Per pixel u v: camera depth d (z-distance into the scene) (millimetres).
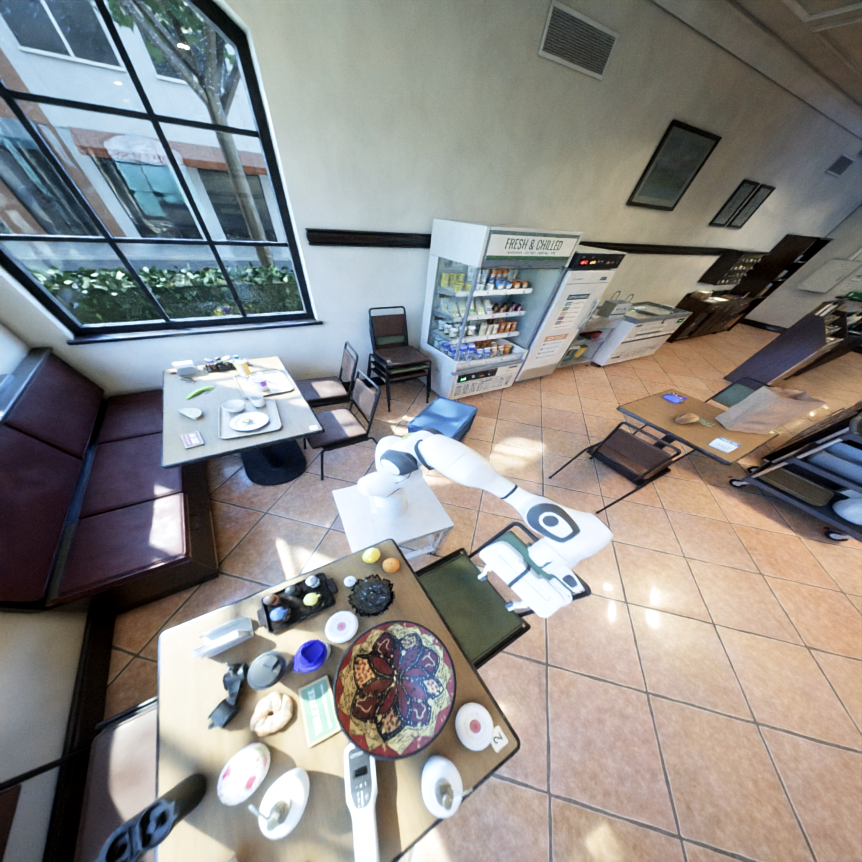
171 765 634
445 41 1465
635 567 1748
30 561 1040
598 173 2395
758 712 1260
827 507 2068
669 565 1776
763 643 1475
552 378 3696
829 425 2222
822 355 3869
